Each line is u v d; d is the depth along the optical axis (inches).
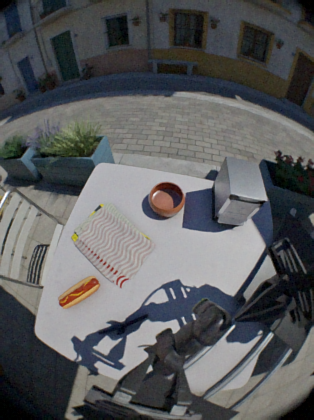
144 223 17.68
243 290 13.20
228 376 7.55
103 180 21.03
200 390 7.09
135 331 11.71
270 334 9.21
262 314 5.25
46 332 10.48
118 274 14.48
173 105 89.98
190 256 15.61
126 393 2.91
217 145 67.83
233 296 13.02
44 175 52.78
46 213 28.02
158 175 21.12
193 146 67.15
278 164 35.37
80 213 18.50
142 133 73.03
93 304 13.06
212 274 14.48
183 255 15.71
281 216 45.70
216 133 73.08
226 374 7.94
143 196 19.49
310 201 33.69
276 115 96.34
